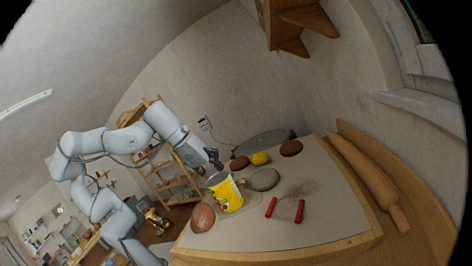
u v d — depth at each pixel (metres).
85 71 0.860
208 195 0.547
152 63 1.641
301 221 0.245
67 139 0.252
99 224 1.077
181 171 2.515
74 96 1.039
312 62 0.498
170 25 1.053
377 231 0.118
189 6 0.842
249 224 0.317
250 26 1.080
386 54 0.086
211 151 0.418
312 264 0.185
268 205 0.341
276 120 1.582
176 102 1.874
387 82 0.122
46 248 1.347
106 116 2.351
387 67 0.103
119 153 0.327
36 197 1.565
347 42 0.177
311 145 0.477
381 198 0.155
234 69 1.428
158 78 1.750
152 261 0.438
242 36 1.178
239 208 0.385
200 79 1.608
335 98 0.456
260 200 0.374
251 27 1.084
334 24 0.170
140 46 1.153
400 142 0.138
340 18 0.130
